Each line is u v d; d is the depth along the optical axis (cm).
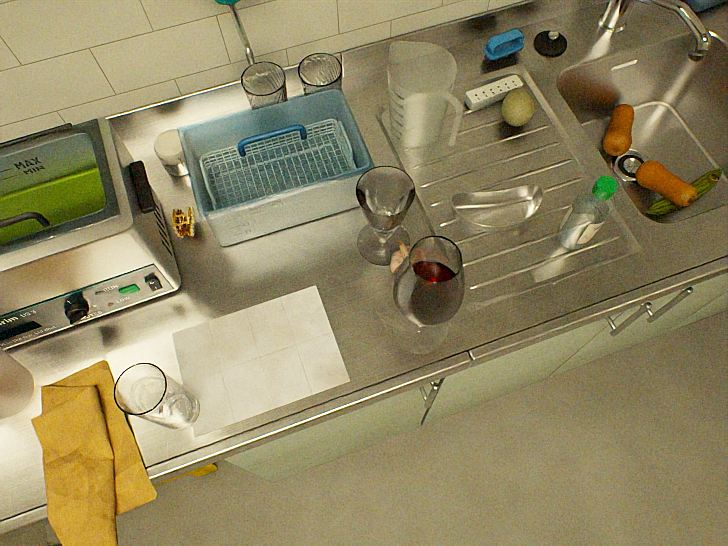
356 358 84.9
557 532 156.2
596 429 167.8
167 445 79.8
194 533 156.9
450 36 108.9
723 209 95.3
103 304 83.9
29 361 85.2
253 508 159.5
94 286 78.8
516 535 156.0
